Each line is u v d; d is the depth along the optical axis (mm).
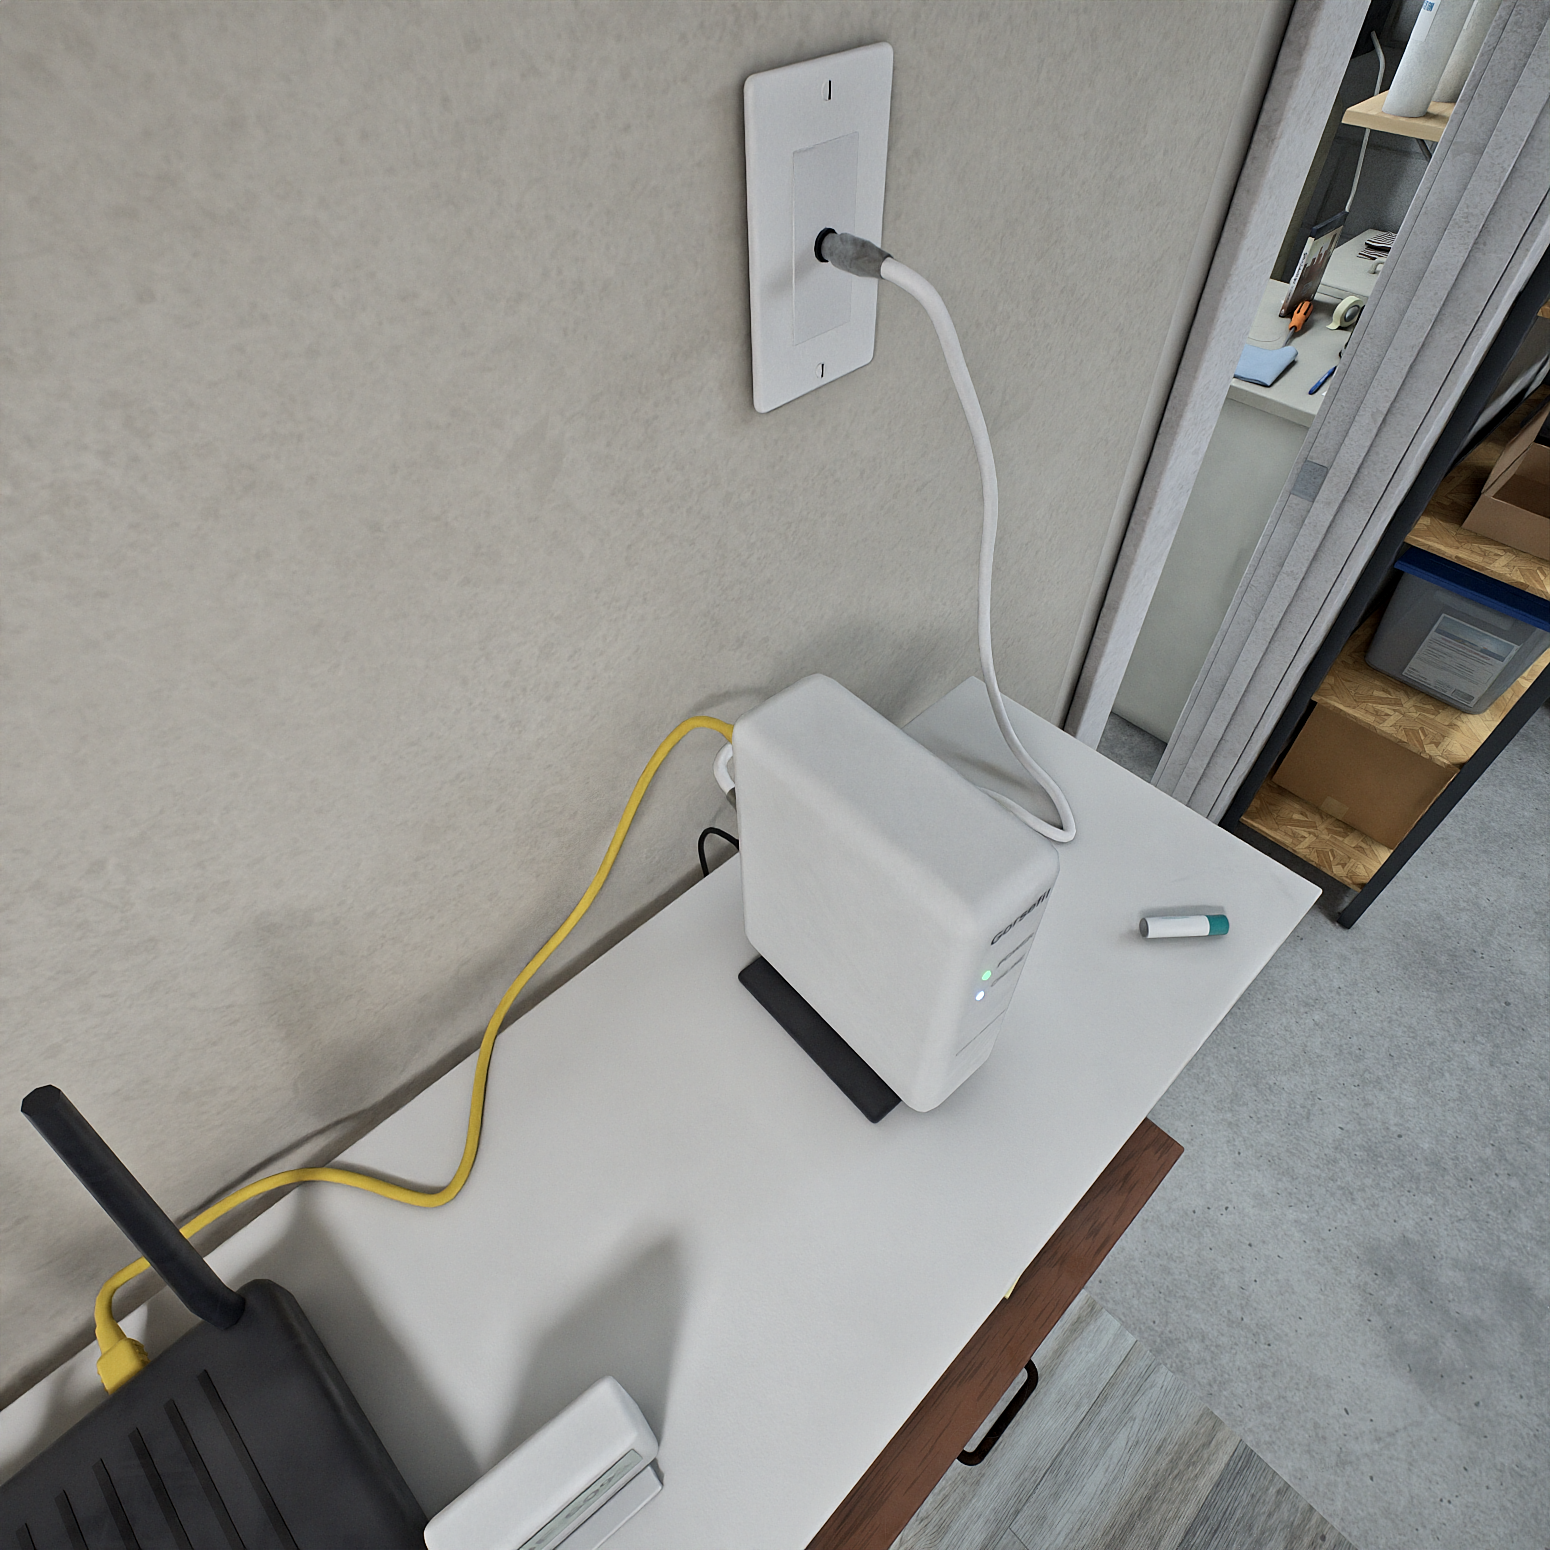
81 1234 375
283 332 247
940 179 388
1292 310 1975
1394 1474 1390
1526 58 1055
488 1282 380
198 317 232
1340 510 1464
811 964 415
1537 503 1557
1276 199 576
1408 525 1497
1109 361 577
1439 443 1405
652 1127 421
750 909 441
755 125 304
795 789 339
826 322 375
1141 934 483
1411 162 2316
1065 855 518
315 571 290
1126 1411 1446
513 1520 281
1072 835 520
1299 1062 1815
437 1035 471
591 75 267
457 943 441
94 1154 255
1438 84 1449
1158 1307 1540
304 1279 382
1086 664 856
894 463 476
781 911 410
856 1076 428
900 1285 377
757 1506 331
